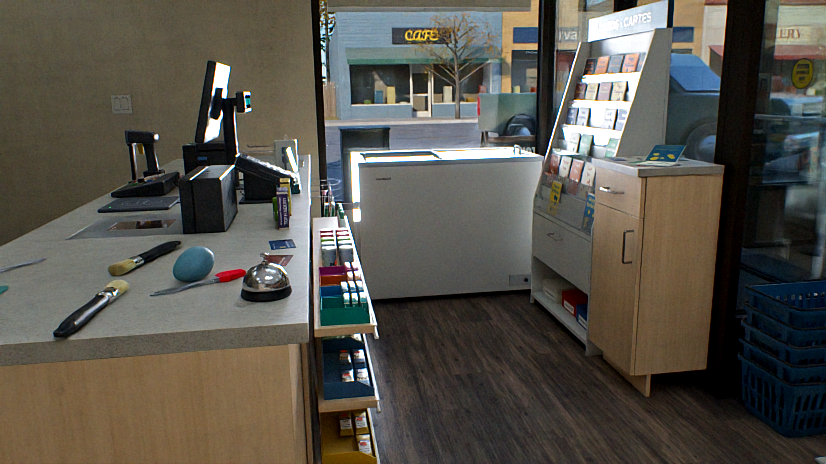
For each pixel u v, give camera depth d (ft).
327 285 5.252
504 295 12.838
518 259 12.607
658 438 7.531
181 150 13.291
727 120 7.963
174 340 2.982
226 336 3.017
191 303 3.376
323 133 13.902
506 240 12.483
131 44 12.716
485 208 12.276
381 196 11.905
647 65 9.039
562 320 10.787
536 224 11.828
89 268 4.097
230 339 3.023
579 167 10.455
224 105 7.194
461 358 9.867
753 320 7.809
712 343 8.501
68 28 12.478
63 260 4.308
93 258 4.347
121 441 3.044
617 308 8.688
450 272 12.438
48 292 3.609
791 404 7.332
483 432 7.729
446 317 11.655
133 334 2.953
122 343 2.946
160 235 5.021
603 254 9.033
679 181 7.953
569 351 10.058
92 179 13.134
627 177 8.226
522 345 10.325
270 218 5.624
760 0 7.382
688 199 8.025
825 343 7.204
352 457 5.006
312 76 13.394
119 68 12.774
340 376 5.208
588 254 9.613
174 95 13.043
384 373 9.390
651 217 7.996
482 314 11.778
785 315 7.231
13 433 2.954
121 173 13.199
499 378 9.163
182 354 3.002
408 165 11.863
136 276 3.897
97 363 2.947
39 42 12.449
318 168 13.817
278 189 5.192
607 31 10.738
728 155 7.978
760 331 7.670
